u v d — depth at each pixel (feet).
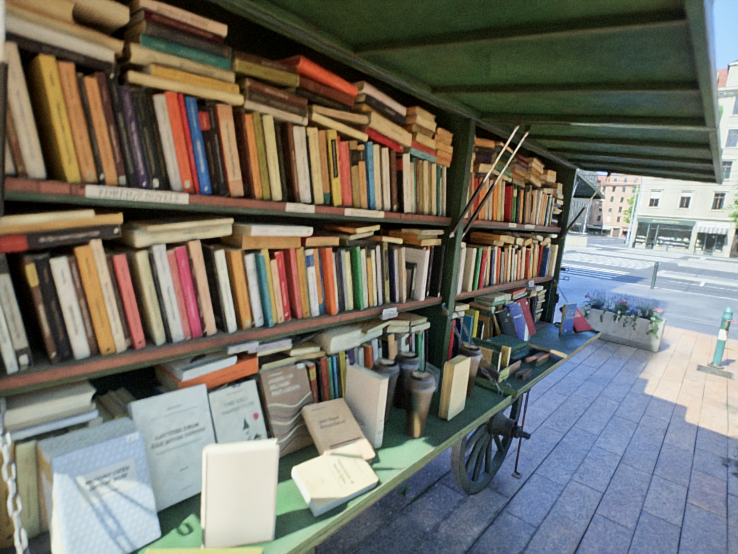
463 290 6.566
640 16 2.178
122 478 2.648
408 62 3.734
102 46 2.542
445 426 4.483
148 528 2.665
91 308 2.678
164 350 3.011
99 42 2.529
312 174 3.845
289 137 3.594
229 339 3.407
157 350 2.973
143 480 2.725
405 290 5.245
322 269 4.228
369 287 4.792
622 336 21.729
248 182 3.389
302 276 3.994
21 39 2.248
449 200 5.773
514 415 9.893
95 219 2.634
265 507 2.698
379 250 4.812
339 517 2.979
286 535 2.821
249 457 2.602
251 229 3.382
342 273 4.410
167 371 3.432
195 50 2.926
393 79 4.208
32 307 2.575
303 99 3.655
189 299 3.179
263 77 3.319
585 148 6.714
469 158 5.623
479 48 3.091
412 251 5.495
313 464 3.308
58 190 2.381
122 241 3.021
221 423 3.367
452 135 5.571
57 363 2.603
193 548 2.652
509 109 4.892
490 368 5.838
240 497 2.633
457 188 5.676
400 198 4.944
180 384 3.259
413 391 4.067
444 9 2.538
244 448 2.604
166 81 2.782
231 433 3.409
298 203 3.840
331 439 3.665
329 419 3.835
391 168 4.686
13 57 2.189
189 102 2.893
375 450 3.917
